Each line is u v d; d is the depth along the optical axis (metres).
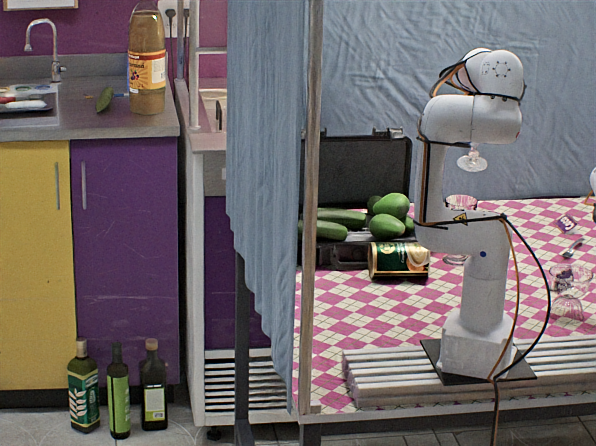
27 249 3.568
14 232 3.544
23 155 3.469
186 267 3.694
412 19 3.110
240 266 3.214
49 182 3.508
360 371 2.341
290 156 2.210
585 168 3.332
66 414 3.790
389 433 3.745
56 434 3.680
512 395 2.342
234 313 3.503
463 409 2.321
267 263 2.509
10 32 3.893
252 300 3.497
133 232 3.599
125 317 3.689
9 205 3.514
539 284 2.820
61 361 3.709
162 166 3.542
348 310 2.676
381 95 3.163
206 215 3.388
